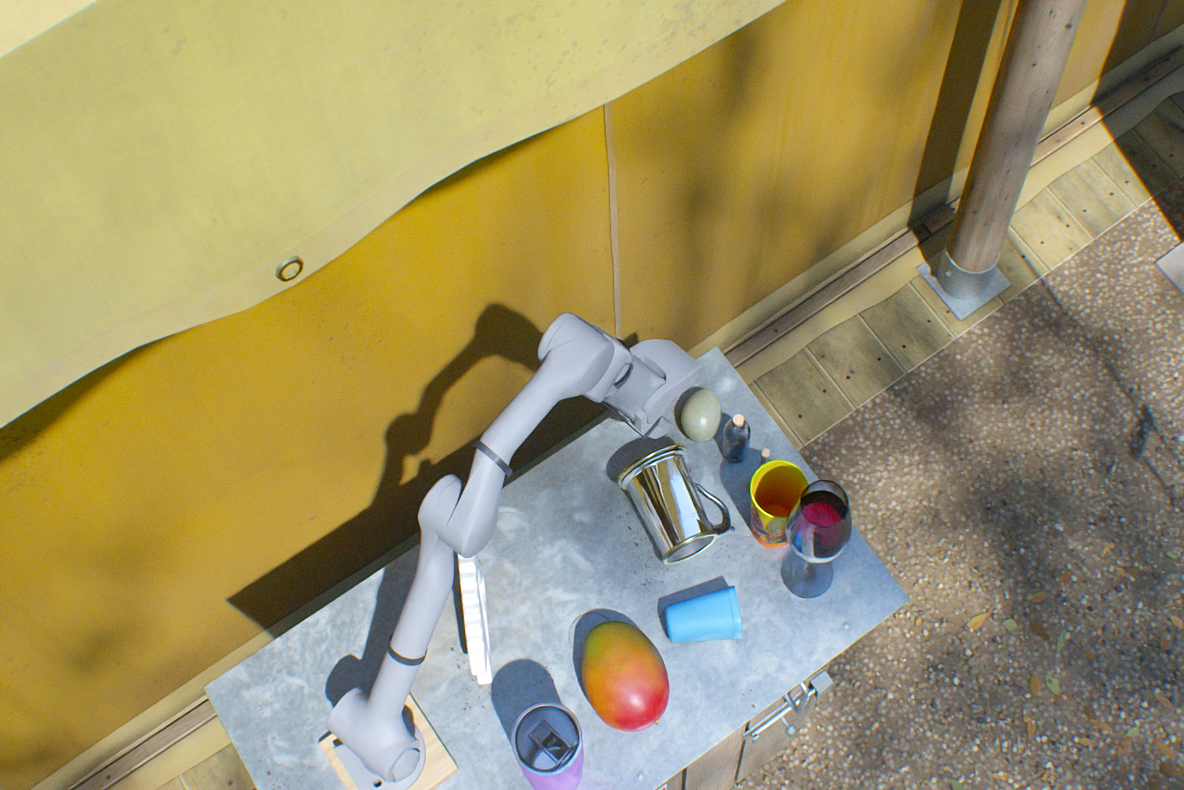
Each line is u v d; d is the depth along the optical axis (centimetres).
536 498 209.1
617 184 228.1
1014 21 238.5
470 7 94.0
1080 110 325.3
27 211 84.5
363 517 261.7
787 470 197.6
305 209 98.4
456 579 204.5
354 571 276.6
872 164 281.3
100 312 96.2
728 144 240.5
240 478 226.5
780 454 210.2
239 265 98.8
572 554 205.3
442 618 202.1
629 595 202.3
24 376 96.7
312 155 94.8
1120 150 321.6
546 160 210.8
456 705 196.8
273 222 97.3
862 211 295.5
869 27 239.7
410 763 181.0
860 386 299.5
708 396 208.9
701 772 229.0
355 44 89.8
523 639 200.3
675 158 233.0
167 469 212.1
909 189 301.3
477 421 259.7
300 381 216.0
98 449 197.7
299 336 207.1
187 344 192.5
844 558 203.1
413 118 99.0
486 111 103.4
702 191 247.1
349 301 208.3
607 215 233.5
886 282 309.3
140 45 79.8
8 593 210.1
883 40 245.9
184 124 86.5
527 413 163.2
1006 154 261.9
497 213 213.7
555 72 103.8
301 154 94.1
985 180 271.1
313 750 194.9
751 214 265.5
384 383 231.2
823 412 297.4
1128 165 319.8
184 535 229.1
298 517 247.4
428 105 98.9
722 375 216.1
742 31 216.8
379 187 102.0
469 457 268.7
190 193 91.2
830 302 306.5
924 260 311.3
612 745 193.5
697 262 266.3
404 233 203.8
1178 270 307.2
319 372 217.3
